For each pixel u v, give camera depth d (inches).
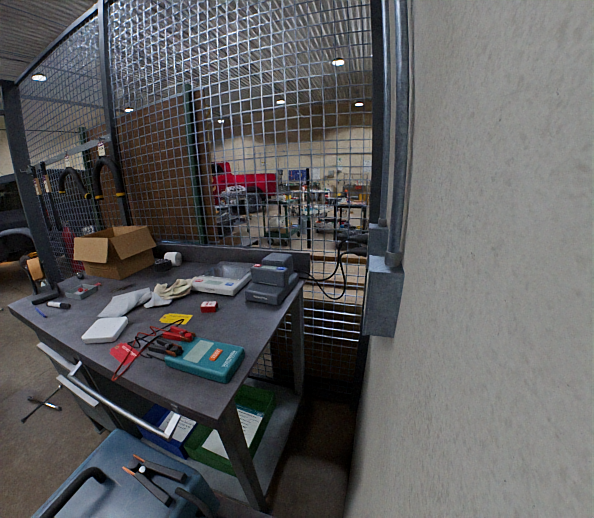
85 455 35.44
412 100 10.97
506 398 2.67
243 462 20.91
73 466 32.75
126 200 49.42
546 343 2.12
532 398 2.16
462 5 3.86
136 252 39.09
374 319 14.06
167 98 37.47
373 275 13.12
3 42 109.45
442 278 6.32
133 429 34.11
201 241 49.03
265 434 38.35
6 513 21.32
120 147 49.31
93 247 35.77
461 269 5.01
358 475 20.92
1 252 106.00
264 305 29.27
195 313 27.61
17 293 106.01
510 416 2.48
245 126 499.05
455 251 5.46
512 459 2.18
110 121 42.05
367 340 41.30
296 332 40.70
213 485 29.36
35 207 64.44
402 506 5.80
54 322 24.44
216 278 34.35
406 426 7.71
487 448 2.78
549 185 2.22
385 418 12.42
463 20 3.97
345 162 466.37
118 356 19.75
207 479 30.17
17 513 22.04
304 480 35.43
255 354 20.86
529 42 2.15
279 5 150.78
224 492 28.48
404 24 9.00
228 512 12.56
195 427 35.77
